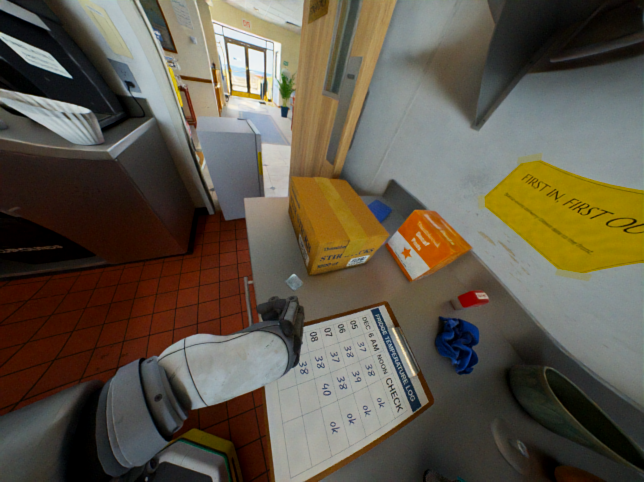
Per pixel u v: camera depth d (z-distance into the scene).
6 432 0.055
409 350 0.291
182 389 0.090
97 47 0.580
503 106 0.325
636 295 0.230
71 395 0.065
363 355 0.278
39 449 0.053
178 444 0.485
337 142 0.652
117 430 0.061
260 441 0.665
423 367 0.291
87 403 0.066
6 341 0.641
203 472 0.434
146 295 0.937
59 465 0.054
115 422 0.062
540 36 0.249
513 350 0.363
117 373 0.077
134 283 0.957
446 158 0.487
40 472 0.051
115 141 0.541
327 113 0.682
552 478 0.214
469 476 0.191
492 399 0.271
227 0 3.616
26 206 0.522
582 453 0.247
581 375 0.270
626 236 0.227
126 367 0.081
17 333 0.660
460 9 0.350
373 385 0.249
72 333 0.701
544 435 0.248
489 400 0.269
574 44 0.243
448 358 0.313
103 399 0.067
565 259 0.282
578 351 0.281
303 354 0.257
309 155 0.966
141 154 0.691
